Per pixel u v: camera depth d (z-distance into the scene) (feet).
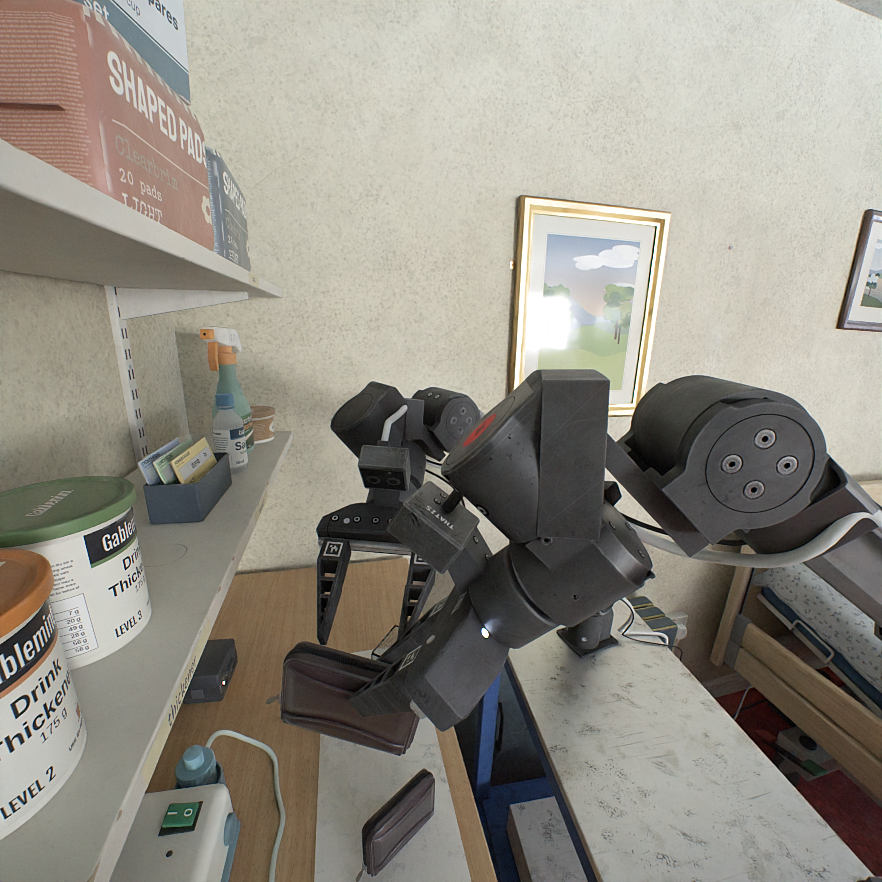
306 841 1.582
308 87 2.564
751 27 3.122
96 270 1.276
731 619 4.552
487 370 3.403
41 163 0.514
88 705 0.806
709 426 0.522
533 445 0.589
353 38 2.545
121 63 1.006
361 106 2.665
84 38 0.913
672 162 3.283
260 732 2.020
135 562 0.988
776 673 4.100
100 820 0.614
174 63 1.352
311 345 3.015
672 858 1.560
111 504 0.895
